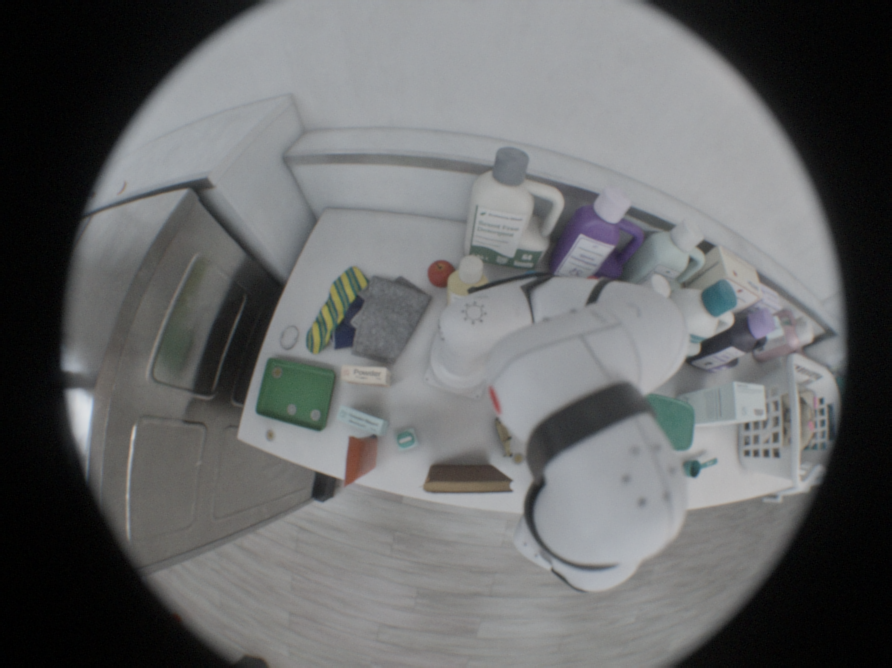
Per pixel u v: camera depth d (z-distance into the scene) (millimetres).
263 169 492
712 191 481
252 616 983
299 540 1247
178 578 956
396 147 539
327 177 617
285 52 339
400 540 1302
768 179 343
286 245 686
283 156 535
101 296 256
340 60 385
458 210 689
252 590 1067
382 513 1349
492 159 534
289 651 915
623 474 97
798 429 318
